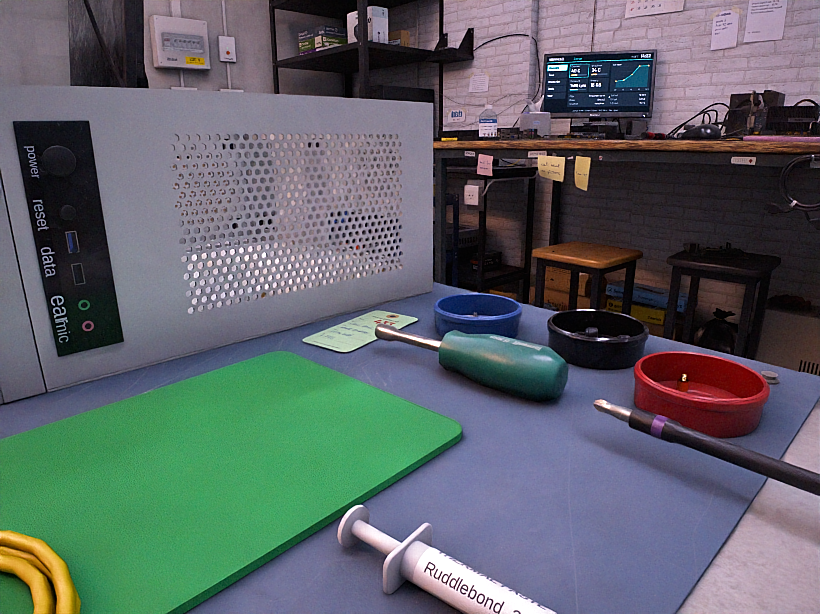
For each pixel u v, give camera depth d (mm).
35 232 305
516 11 2573
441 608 173
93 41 880
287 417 289
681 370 327
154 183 346
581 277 2403
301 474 238
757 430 277
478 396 322
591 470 246
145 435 271
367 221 474
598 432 279
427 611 172
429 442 264
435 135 3211
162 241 358
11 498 219
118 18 752
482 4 2705
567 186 2643
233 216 389
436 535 206
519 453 261
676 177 2253
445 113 3041
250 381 334
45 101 295
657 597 175
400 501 227
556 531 207
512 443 270
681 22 2104
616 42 2314
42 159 298
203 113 358
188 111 351
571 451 262
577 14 2414
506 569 189
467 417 297
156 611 165
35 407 309
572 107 2281
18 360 313
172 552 191
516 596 160
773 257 1697
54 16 4613
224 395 315
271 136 715
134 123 330
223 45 3101
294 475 238
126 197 337
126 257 344
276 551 195
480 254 2510
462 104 2938
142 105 331
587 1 2366
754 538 202
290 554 197
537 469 248
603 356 353
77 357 336
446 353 341
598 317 410
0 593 170
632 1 2223
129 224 341
